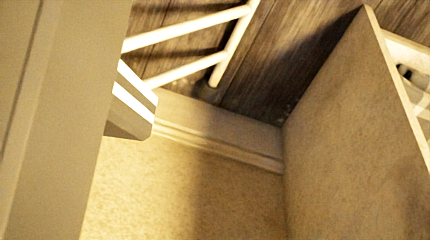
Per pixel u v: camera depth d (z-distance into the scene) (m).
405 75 0.969
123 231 0.855
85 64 0.087
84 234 0.823
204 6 1.007
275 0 0.993
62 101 0.082
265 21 1.024
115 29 0.096
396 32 1.028
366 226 0.737
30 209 0.077
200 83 1.134
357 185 0.797
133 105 0.140
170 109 1.104
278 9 1.005
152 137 1.045
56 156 0.082
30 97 0.075
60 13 0.079
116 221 0.864
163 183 0.967
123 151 0.986
